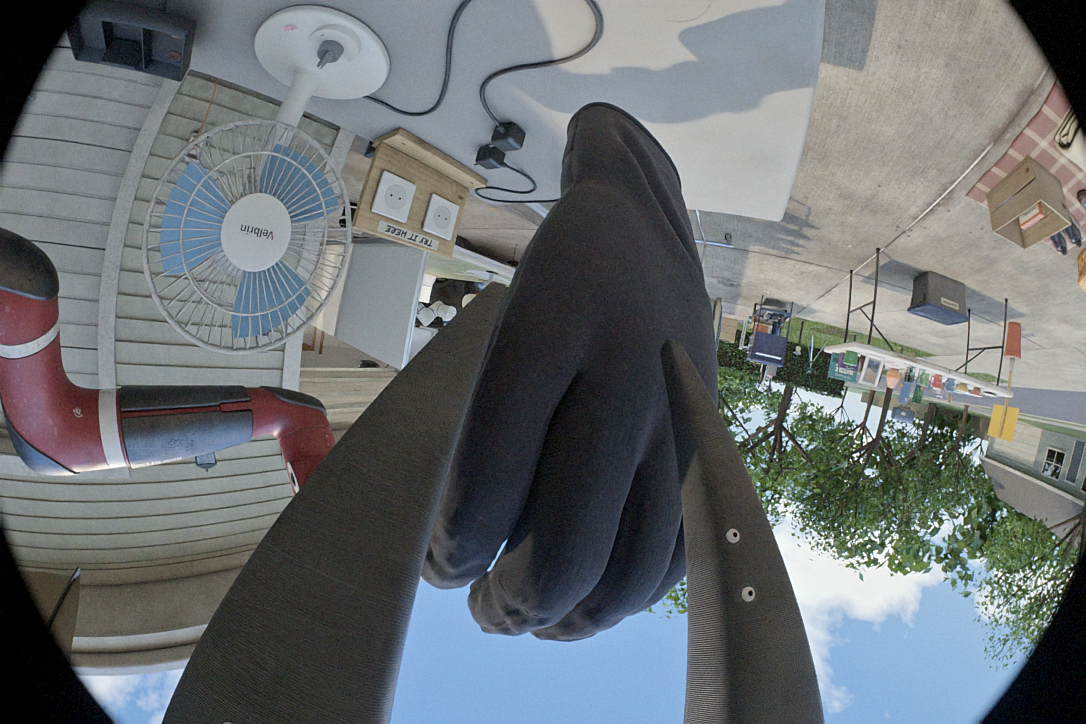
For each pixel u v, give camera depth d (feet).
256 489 4.719
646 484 0.265
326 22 0.618
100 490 1.485
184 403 0.705
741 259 9.321
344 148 5.056
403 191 1.888
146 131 1.617
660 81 0.932
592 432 0.237
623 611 0.239
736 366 28.106
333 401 9.682
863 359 5.498
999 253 1.841
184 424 0.682
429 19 0.738
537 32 0.800
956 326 5.599
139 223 2.150
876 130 2.171
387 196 1.800
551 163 1.862
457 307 15.262
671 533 0.264
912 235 3.593
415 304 5.296
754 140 1.076
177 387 0.719
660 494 0.265
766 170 1.254
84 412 0.285
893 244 4.295
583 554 0.208
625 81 0.987
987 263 2.335
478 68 1.035
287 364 5.170
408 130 1.617
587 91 1.104
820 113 2.533
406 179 1.907
